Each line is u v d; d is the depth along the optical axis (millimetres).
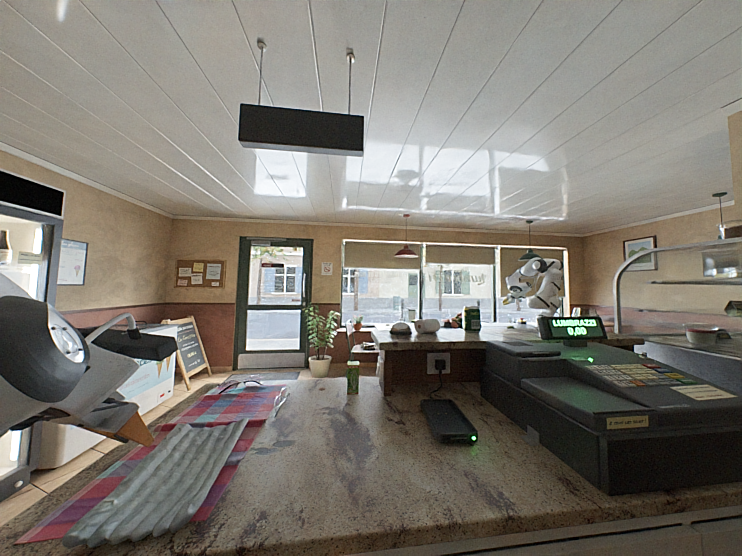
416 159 1947
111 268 2677
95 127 1599
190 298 3553
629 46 1026
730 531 464
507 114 1433
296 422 673
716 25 941
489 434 629
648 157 1875
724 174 2132
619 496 444
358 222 3854
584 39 1002
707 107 1359
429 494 443
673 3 871
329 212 3356
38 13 928
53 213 1530
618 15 911
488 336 955
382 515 401
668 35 979
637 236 3629
